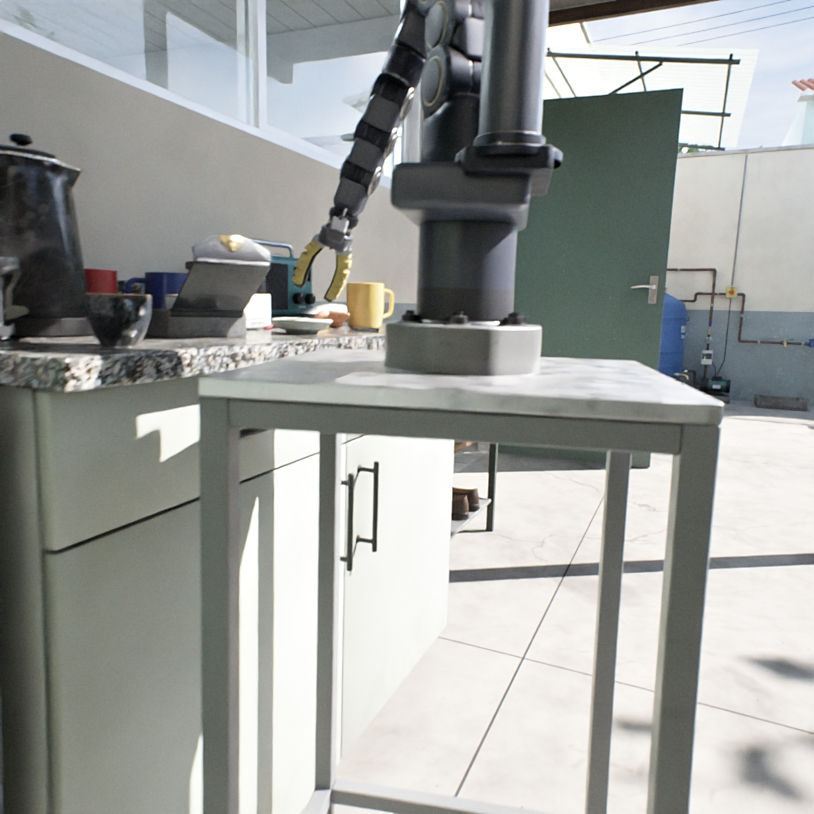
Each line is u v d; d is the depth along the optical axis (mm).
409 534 1421
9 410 617
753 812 1254
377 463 1153
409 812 967
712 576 2320
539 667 1704
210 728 599
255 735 946
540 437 513
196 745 828
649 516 2958
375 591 1283
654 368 3750
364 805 978
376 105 933
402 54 911
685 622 512
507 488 3337
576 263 3814
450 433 526
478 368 621
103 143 1257
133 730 728
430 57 646
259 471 898
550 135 3774
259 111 1740
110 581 679
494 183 557
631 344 3773
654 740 542
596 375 658
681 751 526
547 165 533
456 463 3826
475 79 629
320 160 2025
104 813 703
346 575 1163
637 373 689
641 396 511
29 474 617
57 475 612
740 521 2932
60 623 630
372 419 535
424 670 1674
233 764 612
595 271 3786
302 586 1028
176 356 683
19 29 1141
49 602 629
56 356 577
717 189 6713
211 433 560
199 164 1493
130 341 700
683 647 515
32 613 638
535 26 535
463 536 2633
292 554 994
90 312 682
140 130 1334
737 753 1412
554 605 2055
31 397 604
